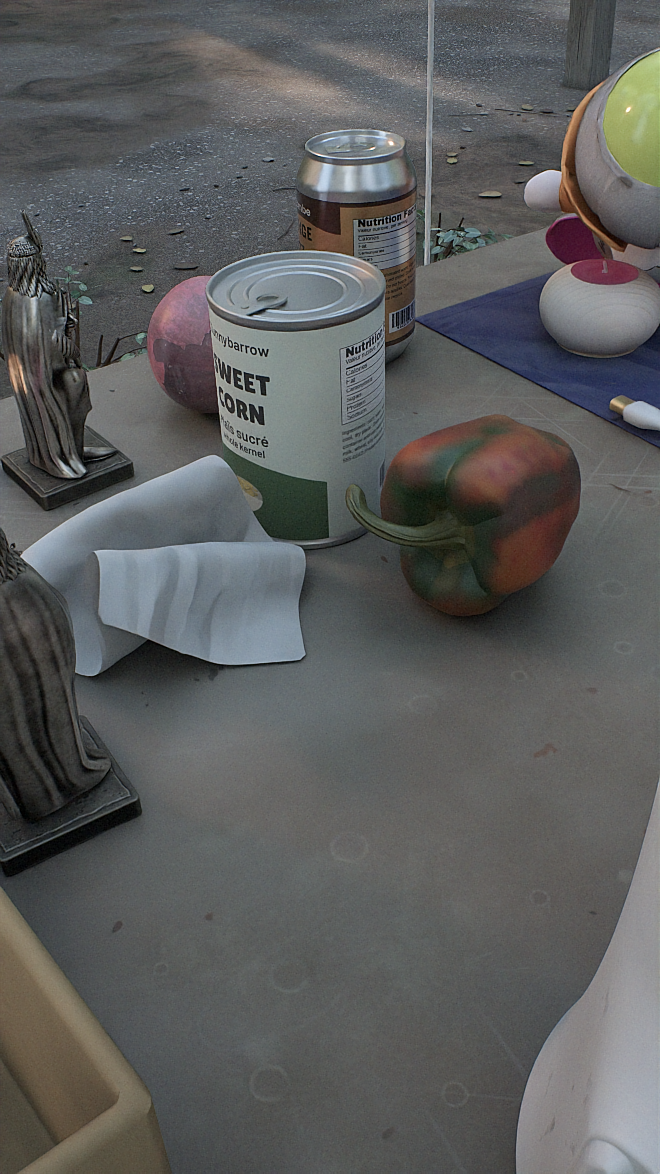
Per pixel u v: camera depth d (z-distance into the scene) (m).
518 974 0.335
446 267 0.773
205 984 0.336
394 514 0.456
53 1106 0.256
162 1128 0.301
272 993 0.333
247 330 0.452
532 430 0.450
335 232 0.599
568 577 0.490
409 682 0.440
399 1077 0.311
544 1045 0.313
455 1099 0.305
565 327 0.641
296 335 0.448
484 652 0.453
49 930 0.354
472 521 0.435
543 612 0.471
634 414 0.578
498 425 0.458
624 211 0.589
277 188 3.840
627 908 0.236
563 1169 0.234
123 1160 0.175
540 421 0.599
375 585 0.490
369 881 0.365
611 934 0.345
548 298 0.648
